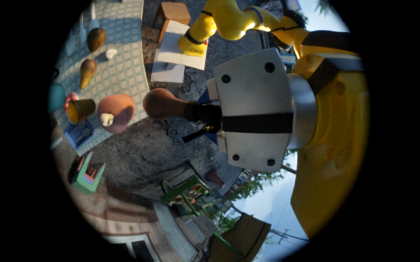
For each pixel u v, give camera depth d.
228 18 0.109
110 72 0.098
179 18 0.305
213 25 0.192
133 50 0.132
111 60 0.082
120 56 0.104
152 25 0.354
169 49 0.306
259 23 0.119
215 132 0.087
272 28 0.124
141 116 0.242
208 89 0.070
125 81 0.158
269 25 0.114
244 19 0.106
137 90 0.205
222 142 0.072
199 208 0.523
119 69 0.123
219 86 0.051
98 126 0.091
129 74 0.161
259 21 0.110
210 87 0.068
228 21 0.118
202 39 0.267
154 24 0.359
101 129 0.103
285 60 3.017
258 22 0.115
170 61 0.342
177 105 0.114
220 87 0.050
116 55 0.089
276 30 0.118
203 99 0.084
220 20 0.124
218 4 0.076
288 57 2.695
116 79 0.127
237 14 0.095
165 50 0.294
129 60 0.139
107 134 0.127
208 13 0.118
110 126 0.093
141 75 0.198
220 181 2.022
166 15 0.225
